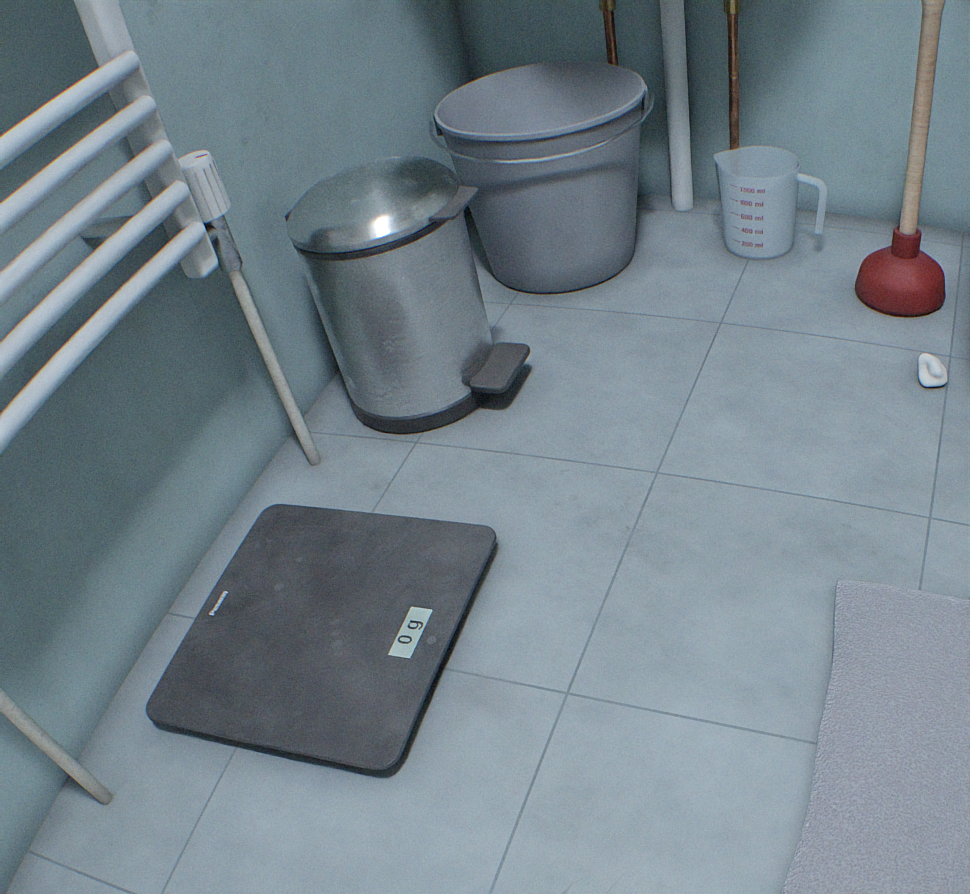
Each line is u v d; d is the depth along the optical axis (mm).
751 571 932
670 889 754
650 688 861
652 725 839
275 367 931
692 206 1350
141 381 820
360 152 1058
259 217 917
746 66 1157
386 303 920
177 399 879
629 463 1026
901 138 1195
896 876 743
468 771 821
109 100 655
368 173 876
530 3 1130
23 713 690
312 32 884
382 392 1024
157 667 903
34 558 740
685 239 1295
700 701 851
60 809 814
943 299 1172
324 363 1124
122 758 844
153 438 860
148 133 642
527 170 1038
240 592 920
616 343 1153
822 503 980
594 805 798
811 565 933
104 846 791
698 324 1169
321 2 877
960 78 1091
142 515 872
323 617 895
